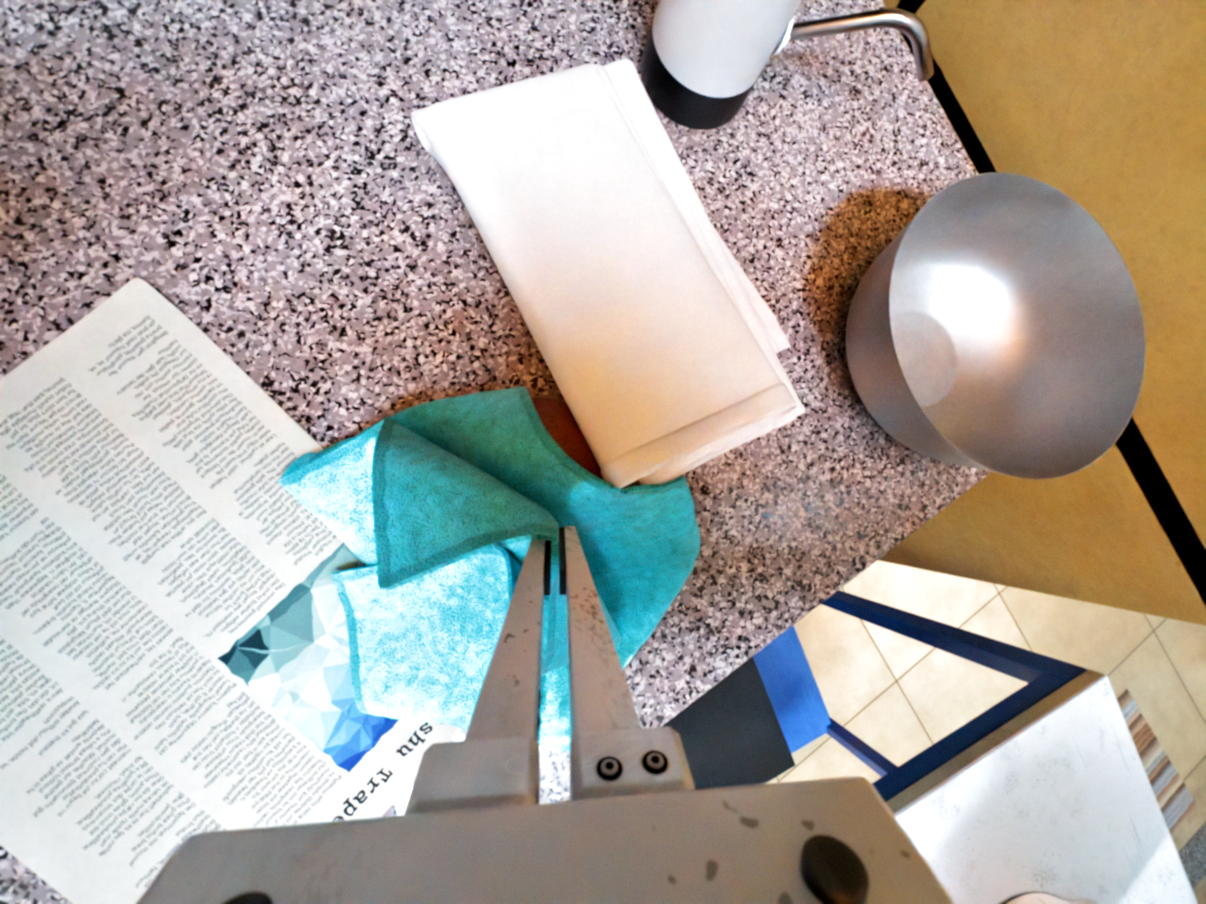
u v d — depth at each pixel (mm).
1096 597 499
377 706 239
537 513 163
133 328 241
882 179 342
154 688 232
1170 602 439
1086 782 446
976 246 313
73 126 245
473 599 254
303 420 255
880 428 325
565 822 51
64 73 246
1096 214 344
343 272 265
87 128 246
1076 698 451
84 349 236
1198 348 335
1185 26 271
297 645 245
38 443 231
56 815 221
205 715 235
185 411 244
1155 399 370
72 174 243
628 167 248
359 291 266
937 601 1291
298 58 270
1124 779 454
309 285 261
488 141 247
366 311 266
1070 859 435
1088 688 455
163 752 230
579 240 239
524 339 282
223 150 258
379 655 245
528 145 252
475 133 246
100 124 247
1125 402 274
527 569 134
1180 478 383
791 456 310
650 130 273
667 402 218
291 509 250
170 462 241
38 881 218
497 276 282
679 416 216
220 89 260
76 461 233
